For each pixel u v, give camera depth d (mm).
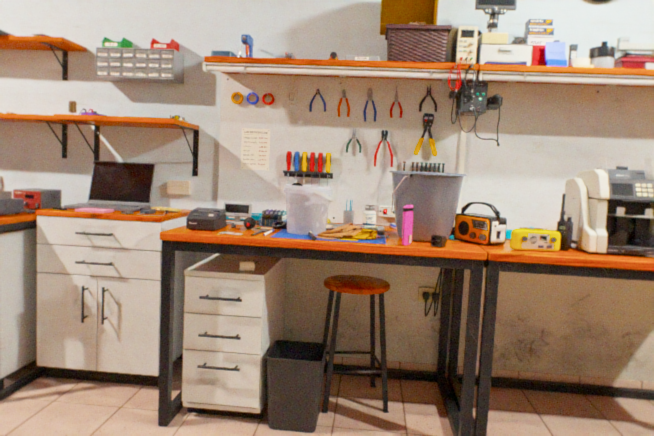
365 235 2053
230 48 2670
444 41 2298
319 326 2741
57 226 2340
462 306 2664
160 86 2719
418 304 2684
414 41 2309
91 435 1977
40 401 2228
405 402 2392
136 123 2483
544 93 2527
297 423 2066
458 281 2582
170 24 2689
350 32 2609
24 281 2418
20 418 2075
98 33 2728
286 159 2631
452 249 1900
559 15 2512
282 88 2642
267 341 2191
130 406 2222
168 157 2745
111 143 2768
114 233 2318
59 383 2415
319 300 2730
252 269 2095
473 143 2576
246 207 2370
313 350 2246
